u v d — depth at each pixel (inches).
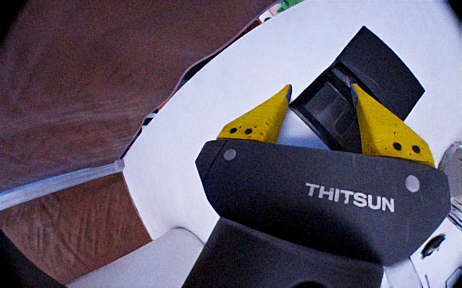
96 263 8.24
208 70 6.22
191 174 8.08
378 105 2.21
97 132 7.15
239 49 5.28
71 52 2.08
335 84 3.72
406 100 2.49
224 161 2.39
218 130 6.56
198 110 6.94
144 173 11.54
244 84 5.52
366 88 3.32
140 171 11.97
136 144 11.38
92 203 11.00
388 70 2.65
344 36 3.25
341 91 3.66
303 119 3.88
